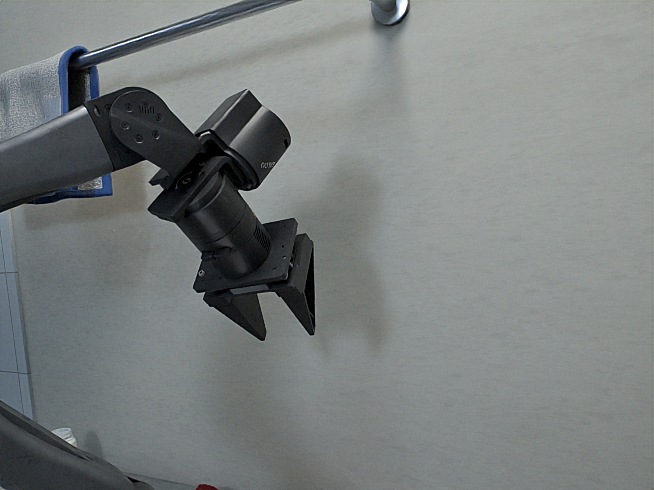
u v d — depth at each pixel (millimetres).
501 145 633
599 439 613
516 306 642
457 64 648
